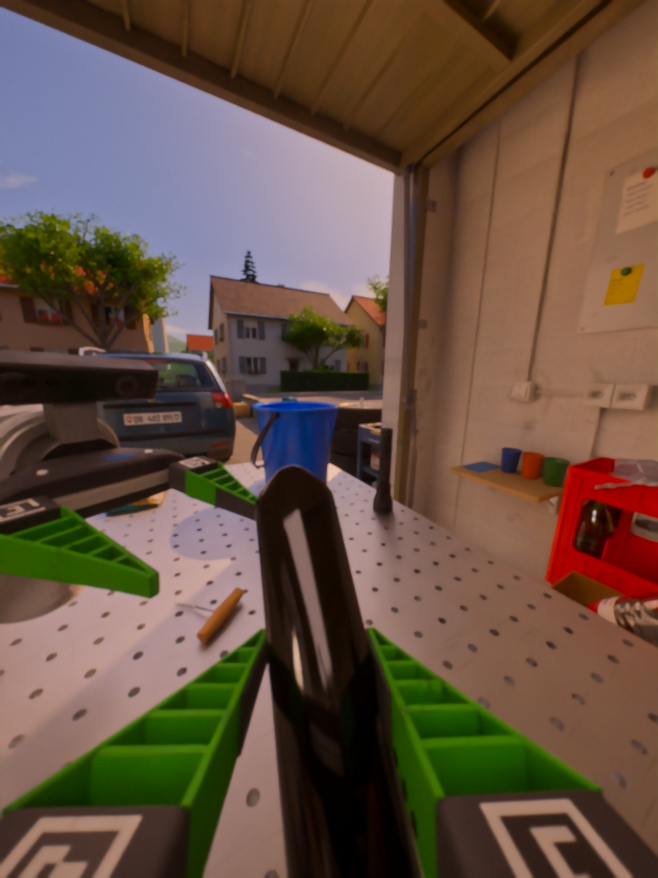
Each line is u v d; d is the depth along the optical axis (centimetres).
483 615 44.7
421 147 114.9
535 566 119.8
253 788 25.7
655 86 77.9
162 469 24.9
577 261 97.2
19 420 21.8
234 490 23.6
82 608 45.2
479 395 134.0
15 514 15.3
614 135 86.1
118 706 31.9
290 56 85.3
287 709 10.1
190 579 52.0
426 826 6.0
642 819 23.9
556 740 29.2
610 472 73.7
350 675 10.6
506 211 115.2
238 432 612.1
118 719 30.7
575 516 69.1
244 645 12.0
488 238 122.5
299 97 99.9
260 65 89.5
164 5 74.6
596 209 91.5
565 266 100.2
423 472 162.9
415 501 164.8
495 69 86.1
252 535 66.4
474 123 101.1
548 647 39.5
